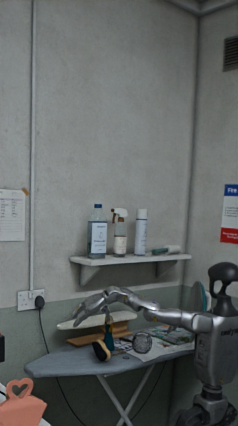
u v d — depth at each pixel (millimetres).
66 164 1906
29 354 2029
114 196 2095
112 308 2254
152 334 2194
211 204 2270
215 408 1730
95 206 1919
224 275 1603
